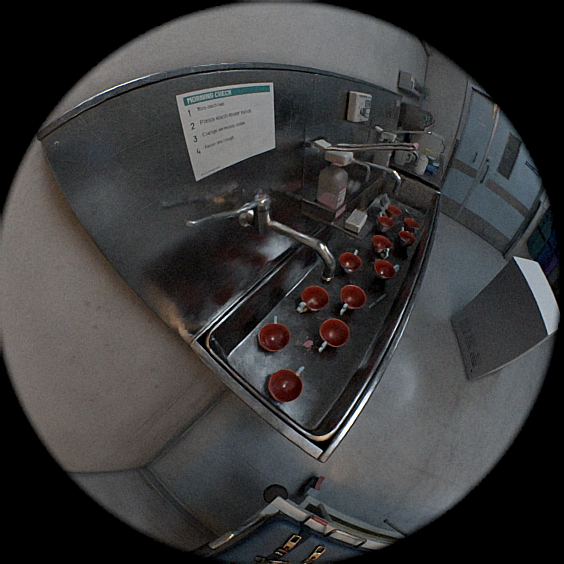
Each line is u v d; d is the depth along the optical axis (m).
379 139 0.879
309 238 0.379
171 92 0.182
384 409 1.125
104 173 0.185
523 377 0.954
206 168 0.311
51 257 0.211
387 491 0.763
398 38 0.493
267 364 0.708
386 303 0.842
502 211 1.714
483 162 1.561
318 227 0.823
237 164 0.358
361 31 0.351
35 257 0.182
